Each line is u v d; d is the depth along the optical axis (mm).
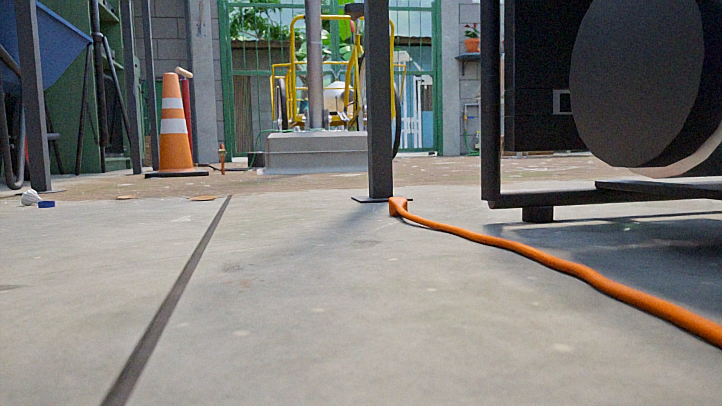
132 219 843
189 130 2981
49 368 255
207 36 5569
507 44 657
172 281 424
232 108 5690
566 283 385
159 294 385
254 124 12984
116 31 3961
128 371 262
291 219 789
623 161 472
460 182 1479
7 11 1682
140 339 296
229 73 5651
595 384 222
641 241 539
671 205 832
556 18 649
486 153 674
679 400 207
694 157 436
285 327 305
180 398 220
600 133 502
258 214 864
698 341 267
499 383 226
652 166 460
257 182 1782
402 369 243
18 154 1800
